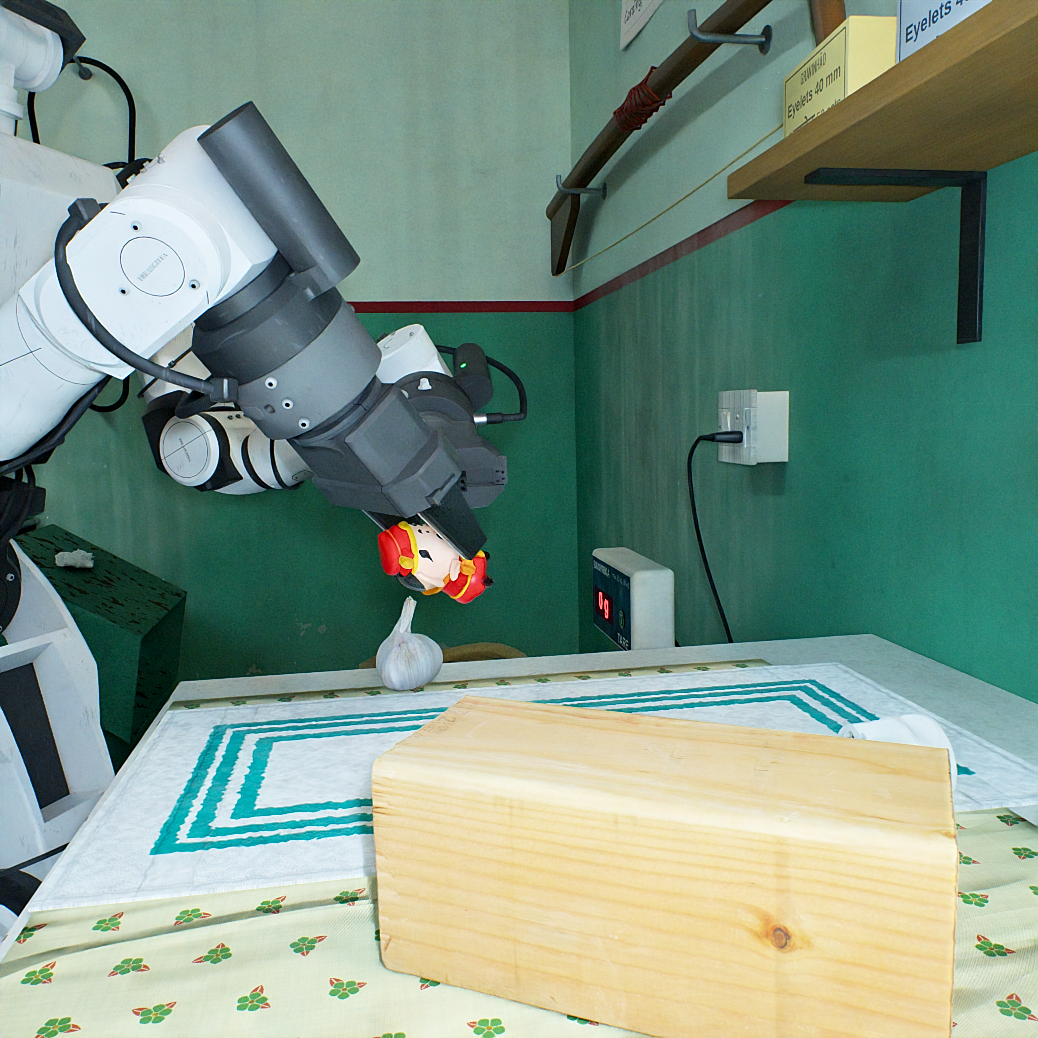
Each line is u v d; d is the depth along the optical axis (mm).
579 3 1893
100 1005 346
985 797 505
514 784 328
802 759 339
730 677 742
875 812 295
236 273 471
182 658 1995
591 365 1921
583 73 1885
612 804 312
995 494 707
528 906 330
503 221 2013
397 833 348
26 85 829
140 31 1848
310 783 547
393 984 354
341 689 742
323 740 619
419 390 801
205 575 1984
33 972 368
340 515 2020
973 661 741
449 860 340
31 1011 343
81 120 1847
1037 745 587
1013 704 667
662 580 1008
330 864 447
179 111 1876
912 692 701
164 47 1858
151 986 357
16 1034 330
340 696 723
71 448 1910
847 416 917
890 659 793
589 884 319
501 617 2109
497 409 2055
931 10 569
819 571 988
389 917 355
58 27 802
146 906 416
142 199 429
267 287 490
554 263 1975
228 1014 339
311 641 2039
